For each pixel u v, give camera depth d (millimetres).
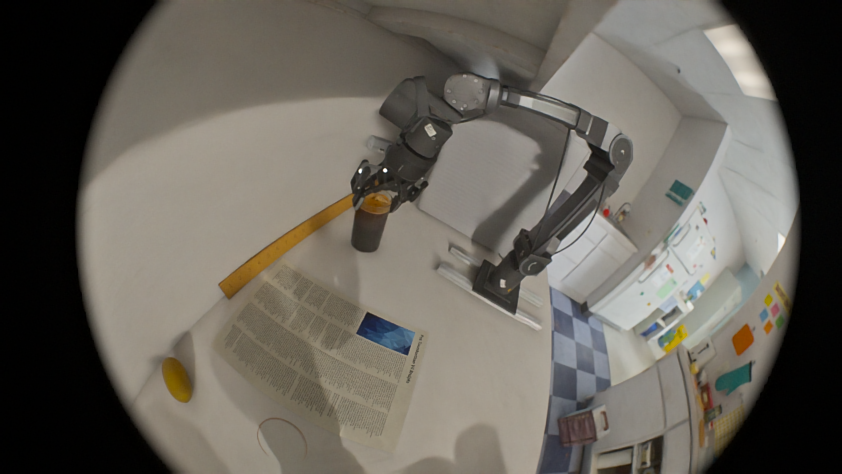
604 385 1142
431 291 449
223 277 222
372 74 331
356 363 274
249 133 181
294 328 268
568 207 355
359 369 268
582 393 1056
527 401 304
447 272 484
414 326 370
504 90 238
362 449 167
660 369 566
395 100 250
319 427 169
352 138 411
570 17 58
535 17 108
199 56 53
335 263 402
